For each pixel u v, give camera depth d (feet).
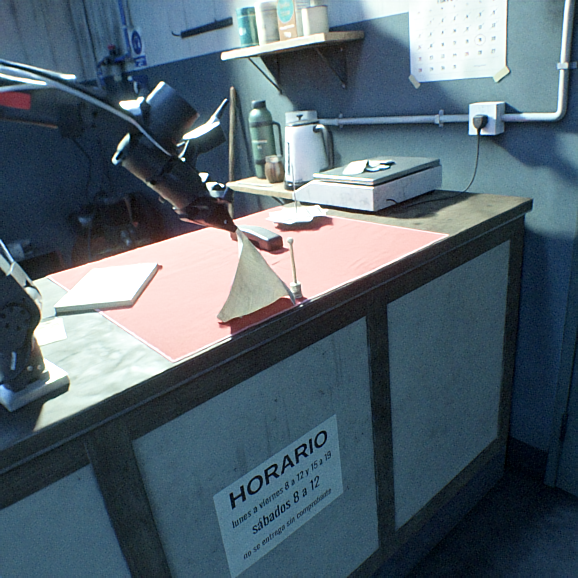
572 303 4.523
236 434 2.818
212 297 3.088
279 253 3.737
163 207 10.226
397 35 4.953
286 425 3.072
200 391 2.558
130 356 2.508
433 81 4.831
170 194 2.256
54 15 10.328
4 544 2.094
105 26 9.523
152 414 2.405
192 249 4.078
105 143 10.339
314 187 4.855
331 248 3.705
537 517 5.007
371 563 4.116
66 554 2.299
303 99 6.221
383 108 5.372
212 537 2.886
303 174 5.670
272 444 3.030
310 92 6.094
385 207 4.626
